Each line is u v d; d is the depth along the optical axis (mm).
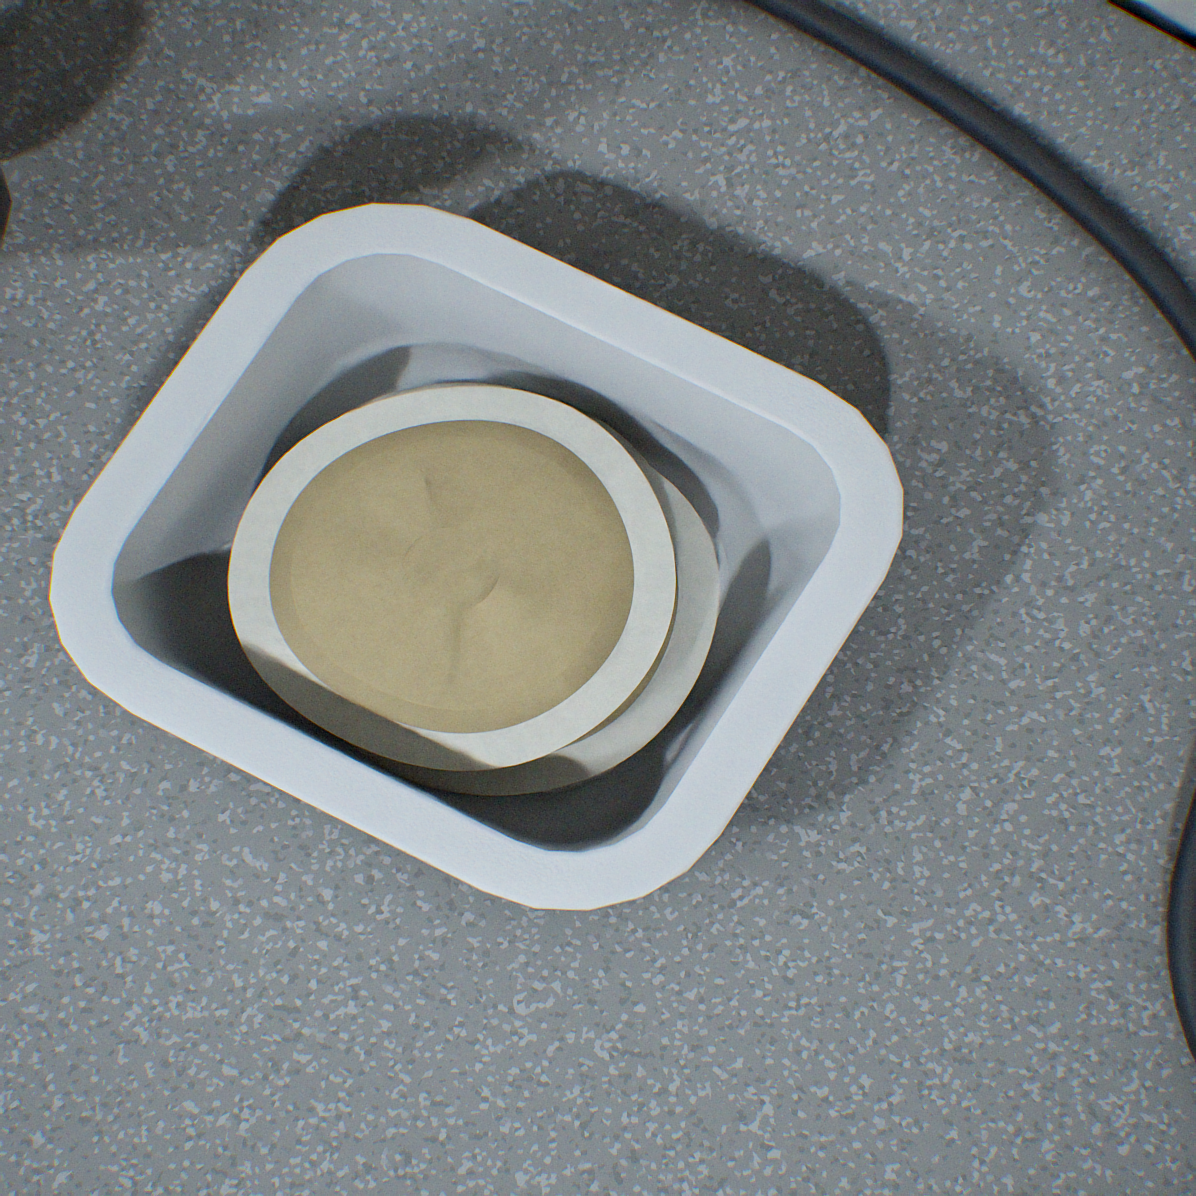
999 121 419
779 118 425
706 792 361
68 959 395
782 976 395
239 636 380
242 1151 388
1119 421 414
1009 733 403
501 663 376
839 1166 388
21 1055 391
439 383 411
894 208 422
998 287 419
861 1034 393
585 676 378
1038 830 400
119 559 370
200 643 400
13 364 416
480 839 359
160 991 394
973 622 407
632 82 427
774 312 418
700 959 395
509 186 423
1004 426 414
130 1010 393
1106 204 415
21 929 396
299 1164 388
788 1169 388
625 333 375
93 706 403
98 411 414
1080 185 416
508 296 378
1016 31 429
